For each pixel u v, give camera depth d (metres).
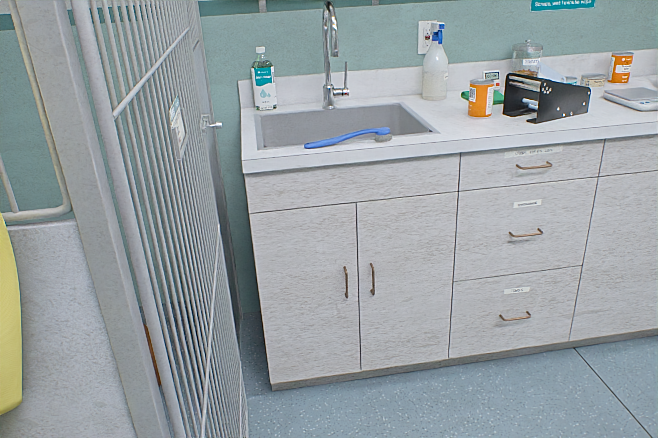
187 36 1.249
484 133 1.543
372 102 1.943
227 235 2.088
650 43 2.104
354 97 2.000
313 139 1.915
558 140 1.552
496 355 2.000
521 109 1.742
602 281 1.828
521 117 1.674
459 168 1.572
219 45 1.871
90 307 0.559
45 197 2.006
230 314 1.590
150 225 0.639
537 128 1.562
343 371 1.825
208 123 1.335
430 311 1.771
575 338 1.921
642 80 2.062
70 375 0.591
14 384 0.556
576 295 1.843
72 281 0.544
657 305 1.914
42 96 0.457
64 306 0.554
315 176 1.509
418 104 1.884
